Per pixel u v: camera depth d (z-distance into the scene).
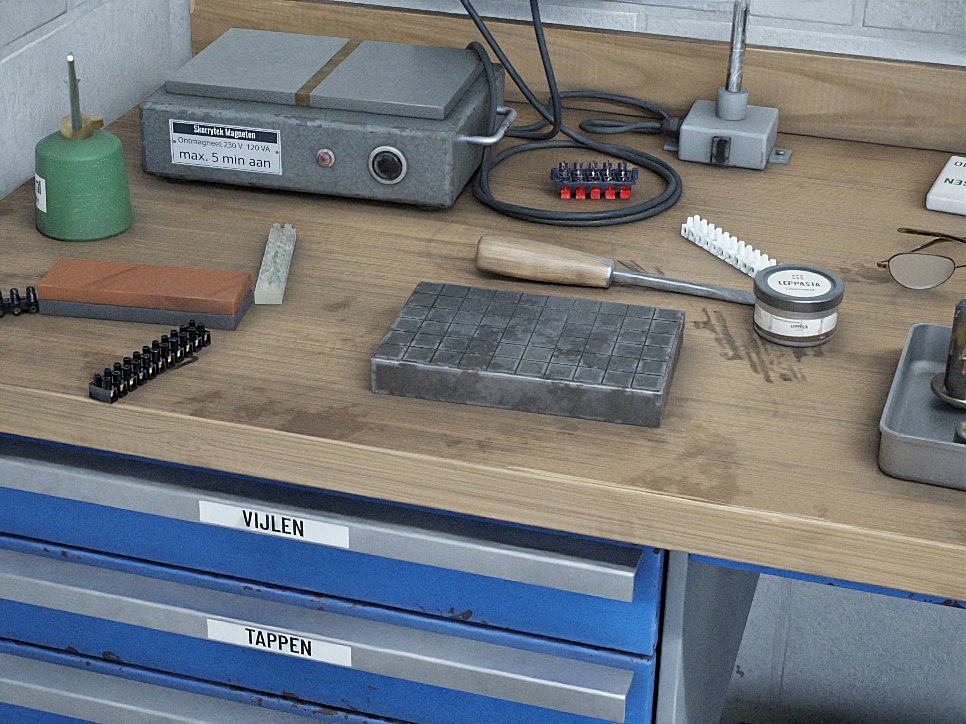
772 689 2.010
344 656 1.244
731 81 1.605
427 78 1.541
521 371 1.187
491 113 1.551
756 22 1.673
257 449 1.177
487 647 1.236
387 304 1.339
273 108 1.500
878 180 1.585
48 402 1.210
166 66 1.852
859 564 1.084
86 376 1.228
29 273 1.376
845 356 1.277
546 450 1.150
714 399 1.215
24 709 1.405
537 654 1.230
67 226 1.425
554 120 1.612
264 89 1.507
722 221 1.495
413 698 1.283
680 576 1.191
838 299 1.279
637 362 1.202
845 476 1.128
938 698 1.950
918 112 1.642
